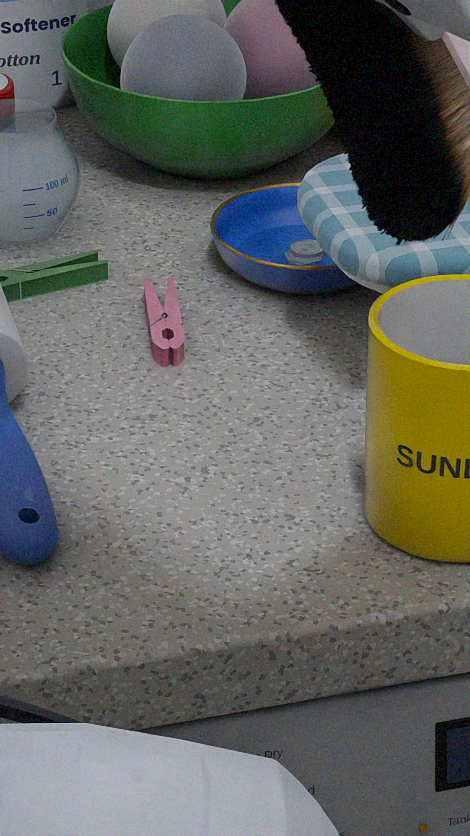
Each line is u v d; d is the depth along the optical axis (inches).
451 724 36.76
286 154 45.55
